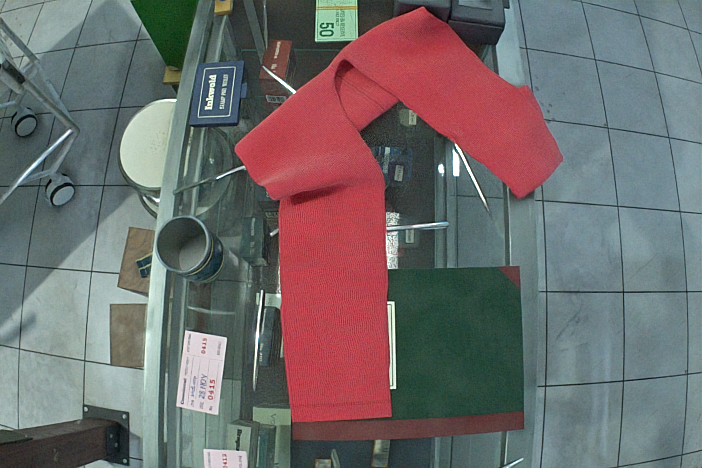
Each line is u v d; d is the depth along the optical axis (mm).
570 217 1638
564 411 1495
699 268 1600
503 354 636
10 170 1669
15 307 1552
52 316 1549
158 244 600
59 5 1848
